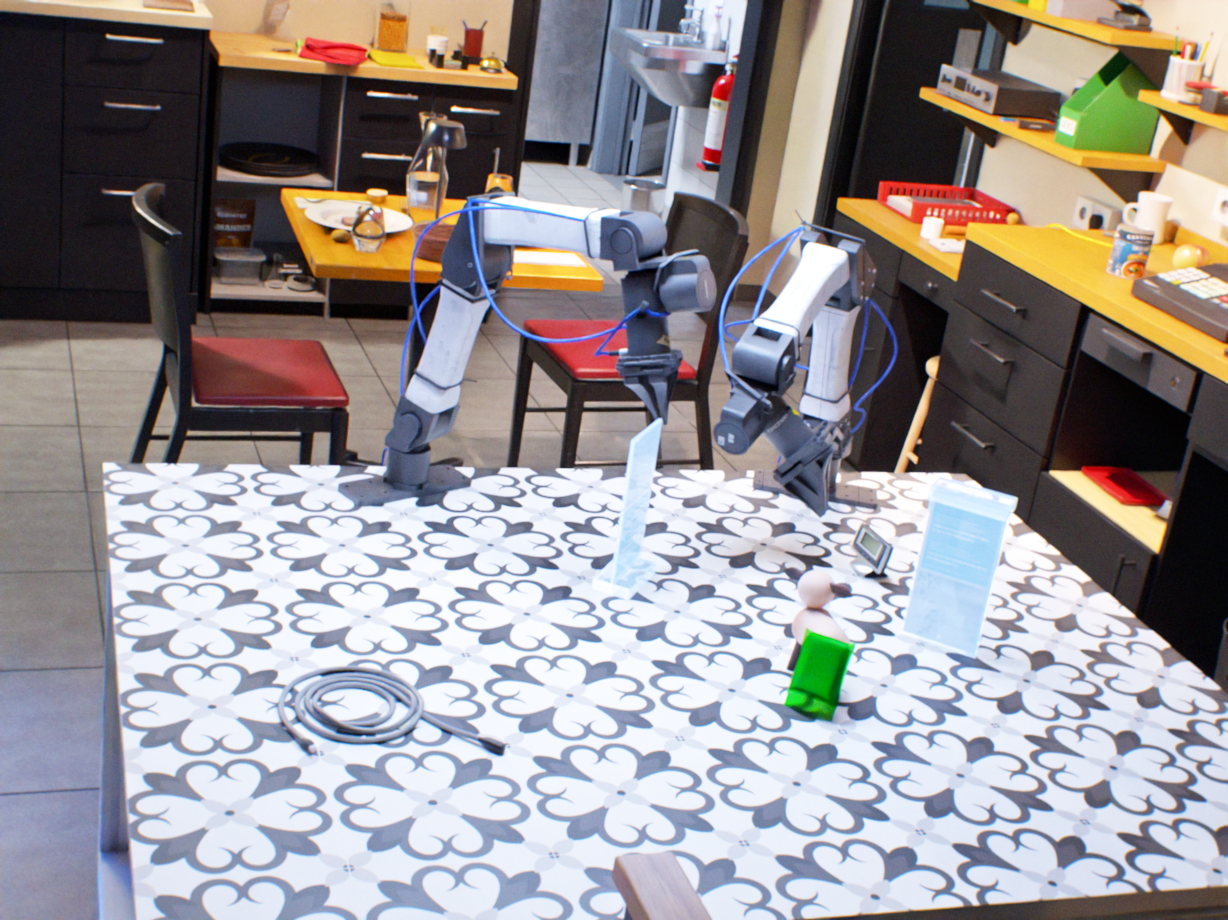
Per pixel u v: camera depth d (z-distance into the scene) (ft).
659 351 7.320
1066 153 14.908
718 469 16.979
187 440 14.246
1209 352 11.642
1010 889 5.815
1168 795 6.551
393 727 6.209
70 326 18.283
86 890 9.592
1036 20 15.347
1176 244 14.802
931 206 16.771
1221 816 6.459
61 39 17.260
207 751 5.928
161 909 5.106
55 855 9.845
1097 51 15.956
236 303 19.486
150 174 18.059
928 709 6.929
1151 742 6.928
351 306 19.934
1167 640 12.526
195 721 6.095
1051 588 8.237
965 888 5.784
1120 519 12.715
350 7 19.772
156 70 17.667
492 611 7.207
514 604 7.296
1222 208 14.145
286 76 19.803
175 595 6.954
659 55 23.650
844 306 8.283
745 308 22.553
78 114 17.594
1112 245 14.352
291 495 8.031
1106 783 6.571
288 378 13.249
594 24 28.386
